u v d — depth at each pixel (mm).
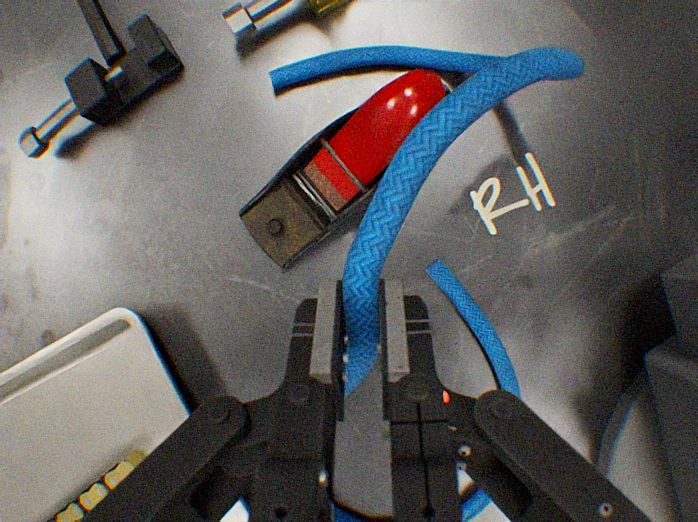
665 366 205
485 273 254
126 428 259
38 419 262
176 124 258
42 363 242
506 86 118
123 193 260
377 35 254
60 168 262
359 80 254
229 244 259
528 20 250
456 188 254
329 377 108
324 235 242
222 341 260
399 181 115
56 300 263
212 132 258
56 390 261
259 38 256
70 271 263
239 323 259
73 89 230
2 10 262
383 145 211
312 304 133
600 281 252
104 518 76
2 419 263
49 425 262
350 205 230
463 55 235
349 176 235
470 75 252
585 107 250
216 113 258
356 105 255
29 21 261
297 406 99
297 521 73
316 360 111
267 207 253
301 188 254
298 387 101
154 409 258
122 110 254
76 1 259
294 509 75
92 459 261
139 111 259
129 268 261
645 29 247
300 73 245
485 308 255
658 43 247
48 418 261
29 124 262
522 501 94
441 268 243
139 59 250
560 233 252
